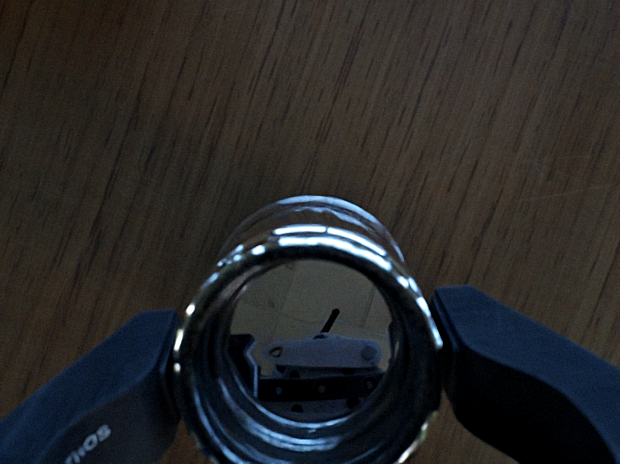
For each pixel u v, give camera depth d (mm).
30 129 179
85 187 180
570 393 82
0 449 80
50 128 179
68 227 181
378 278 94
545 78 175
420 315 94
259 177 179
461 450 182
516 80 176
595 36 174
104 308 182
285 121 178
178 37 177
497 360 91
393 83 176
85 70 178
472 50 175
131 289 181
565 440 84
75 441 86
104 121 179
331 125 177
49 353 183
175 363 96
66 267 182
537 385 87
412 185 178
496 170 177
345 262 94
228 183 179
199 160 179
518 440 95
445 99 176
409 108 177
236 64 177
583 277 178
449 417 182
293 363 109
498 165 177
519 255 178
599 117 176
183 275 181
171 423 105
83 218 181
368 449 102
